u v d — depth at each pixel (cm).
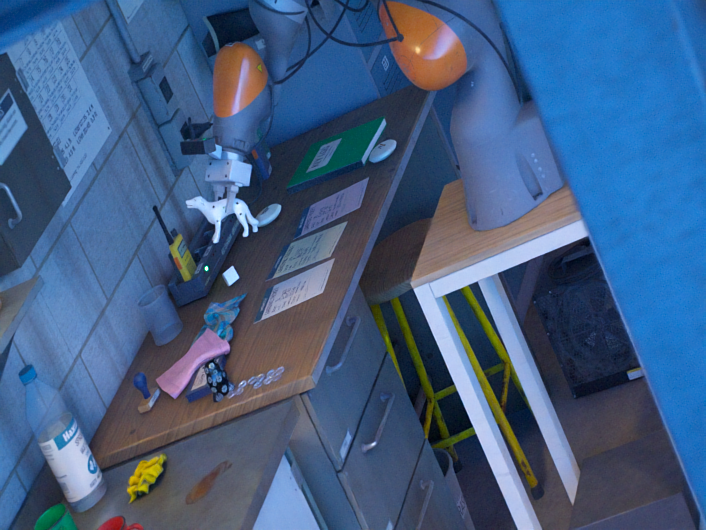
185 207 581.3
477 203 477.7
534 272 676.1
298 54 600.7
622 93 171.0
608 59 170.0
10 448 487.2
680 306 177.8
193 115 596.8
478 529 580.4
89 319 527.7
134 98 570.9
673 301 177.7
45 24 184.1
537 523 501.1
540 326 650.9
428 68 463.2
